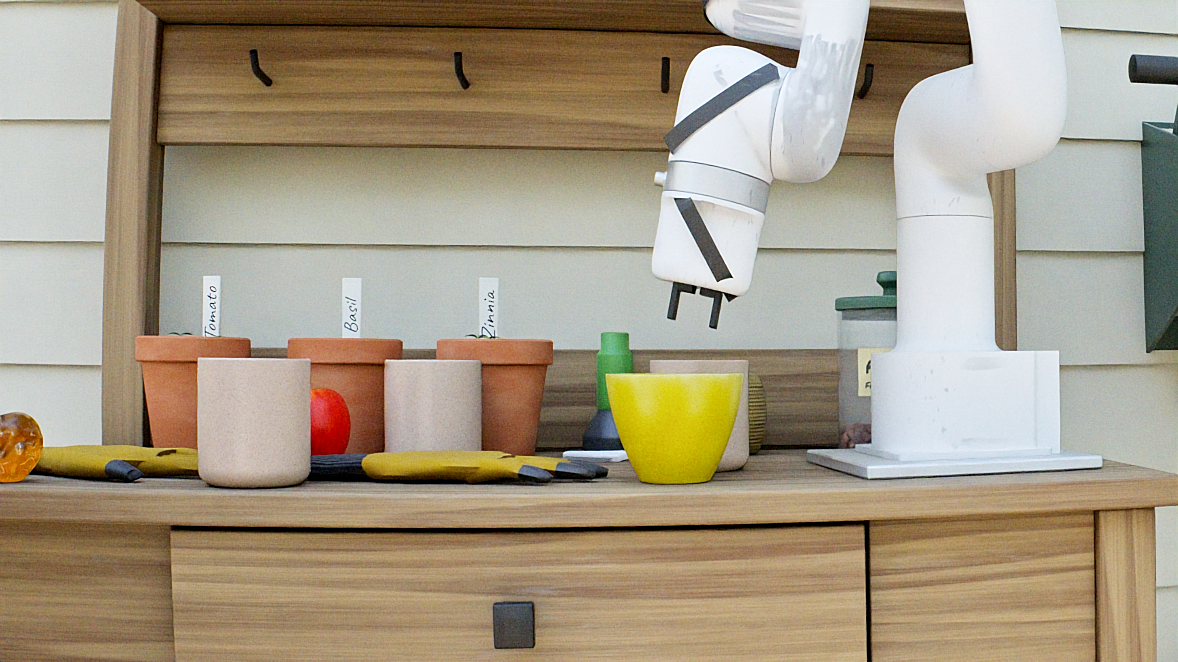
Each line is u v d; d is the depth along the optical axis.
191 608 0.785
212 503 0.785
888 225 1.420
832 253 1.407
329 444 0.966
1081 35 1.502
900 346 1.070
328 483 0.872
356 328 1.145
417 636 0.828
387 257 1.276
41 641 0.766
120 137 1.135
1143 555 0.983
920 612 0.943
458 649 0.835
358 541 0.821
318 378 1.065
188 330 1.208
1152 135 1.477
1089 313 1.478
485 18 1.230
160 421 1.020
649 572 0.875
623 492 0.866
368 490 0.834
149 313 1.146
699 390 0.912
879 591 0.936
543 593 0.854
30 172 1.169
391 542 0.828
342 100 1.215
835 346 1.395
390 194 1.277
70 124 1.187
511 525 0.842
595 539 0.867
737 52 0.953
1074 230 1.478
